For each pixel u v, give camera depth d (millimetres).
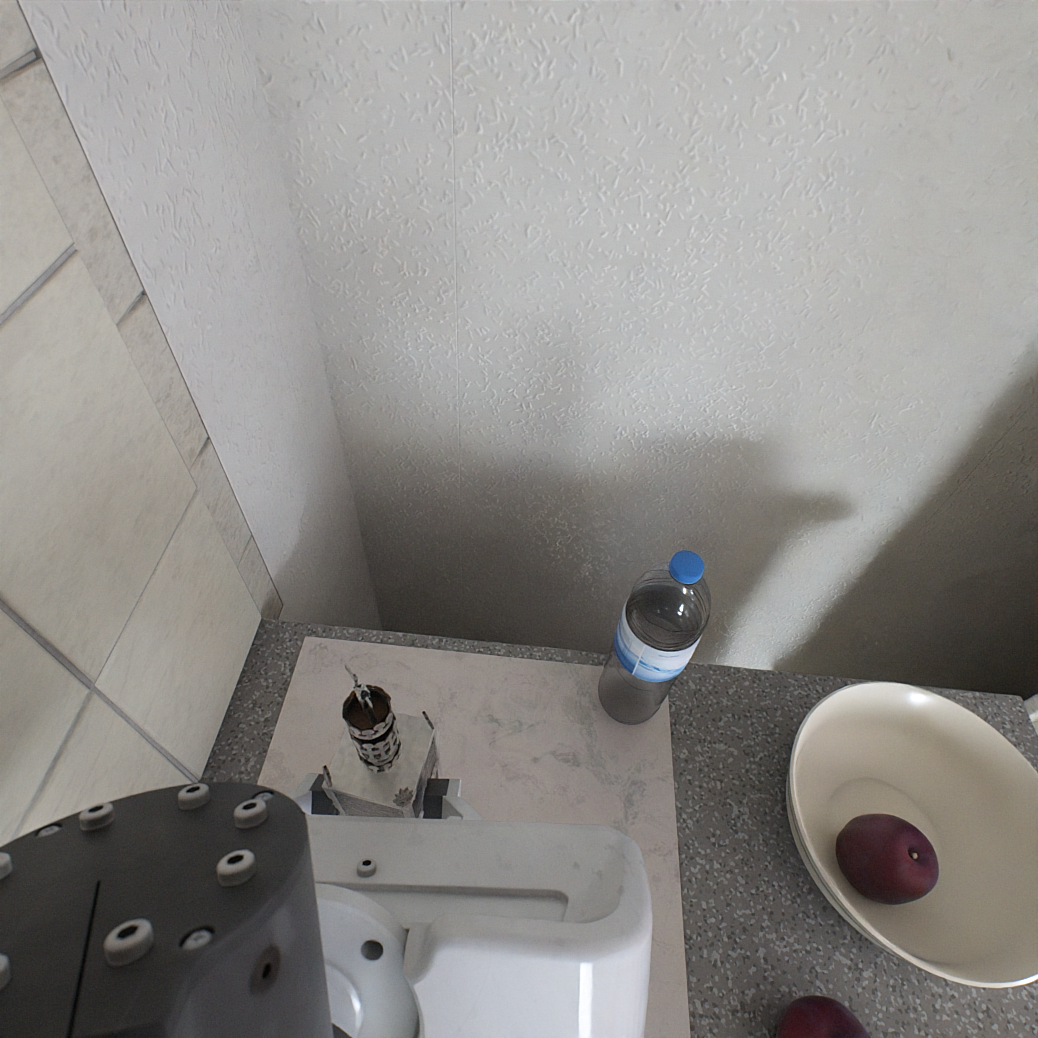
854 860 391
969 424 607
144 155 317
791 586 835
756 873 418
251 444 472
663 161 448
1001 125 415
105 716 319
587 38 396
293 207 493
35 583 263
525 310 548
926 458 644
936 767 447
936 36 382
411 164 462
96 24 276
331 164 466
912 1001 381
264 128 441
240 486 461
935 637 905
